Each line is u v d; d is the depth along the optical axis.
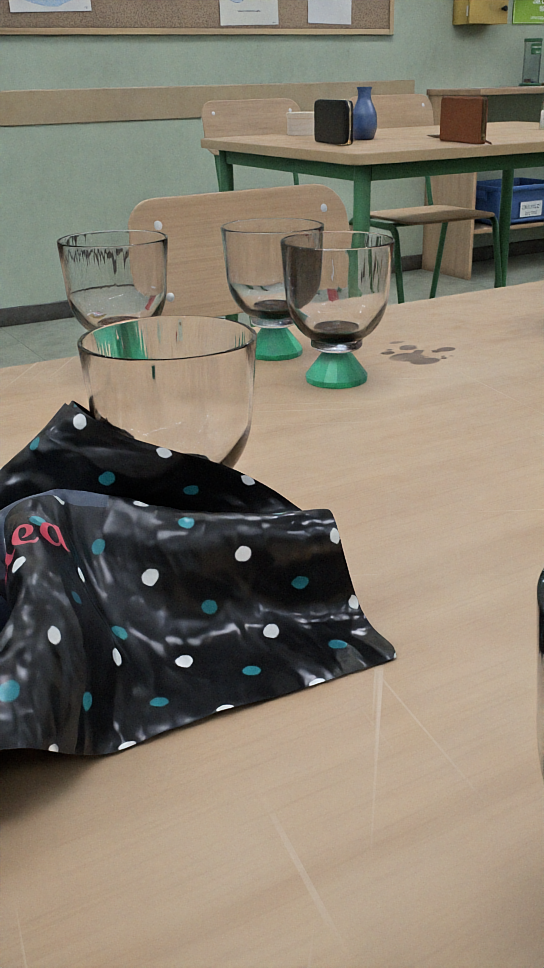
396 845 0.319
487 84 4.473
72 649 0.358
